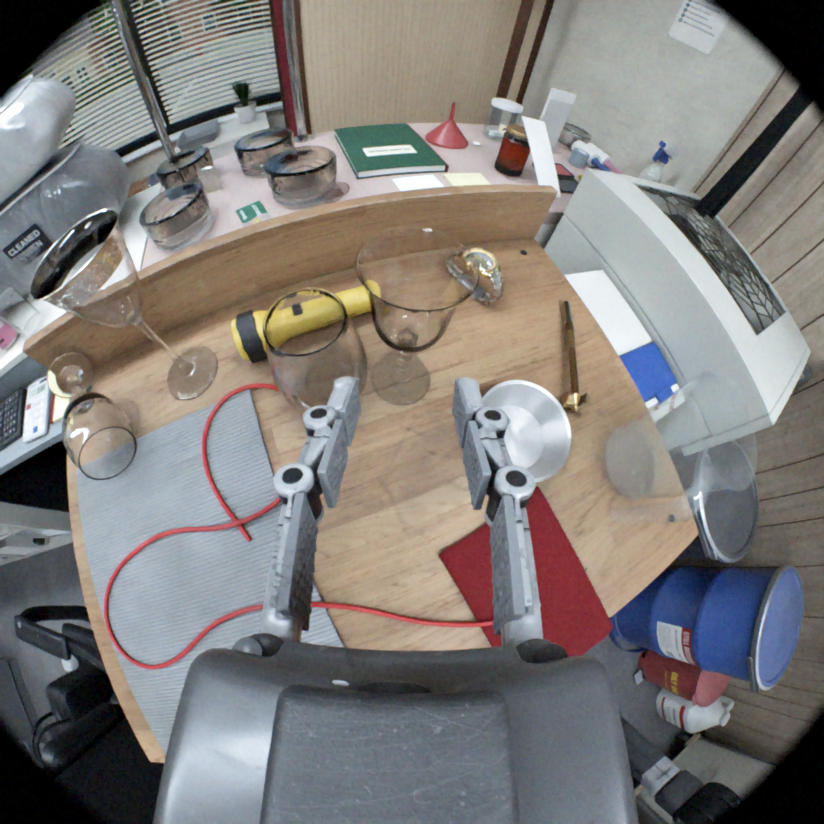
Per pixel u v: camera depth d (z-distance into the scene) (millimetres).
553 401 313
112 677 183
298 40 510
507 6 492
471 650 54
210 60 804
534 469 305
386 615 252
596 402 354
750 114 257
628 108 567
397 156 555
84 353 280
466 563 274
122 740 199
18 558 764
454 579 271
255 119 1187
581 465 324
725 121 332
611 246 463
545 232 627
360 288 338
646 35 331
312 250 337
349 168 557
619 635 914
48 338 224
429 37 605
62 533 868
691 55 275
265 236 290
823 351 344
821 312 323
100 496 254
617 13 336
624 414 353
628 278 458
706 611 560
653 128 541
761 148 237
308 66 612
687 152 493
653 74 414
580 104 709
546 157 531
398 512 292
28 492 560
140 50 565
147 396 307
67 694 274
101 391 301
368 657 53
